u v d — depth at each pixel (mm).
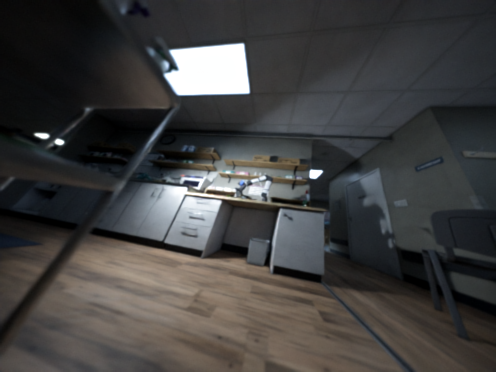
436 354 520
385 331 610
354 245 2625
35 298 211
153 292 630
